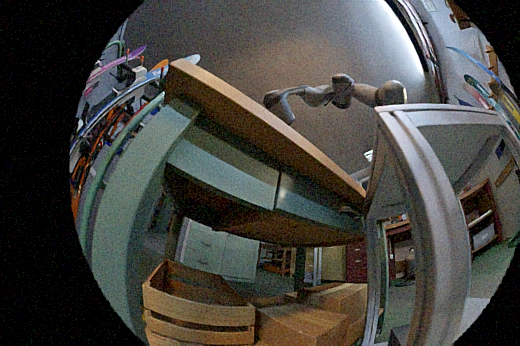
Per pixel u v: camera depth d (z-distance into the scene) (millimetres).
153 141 96
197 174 151
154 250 899
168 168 133
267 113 218
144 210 81
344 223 359
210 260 1233
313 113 1858
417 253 72
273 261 3592
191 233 1220
